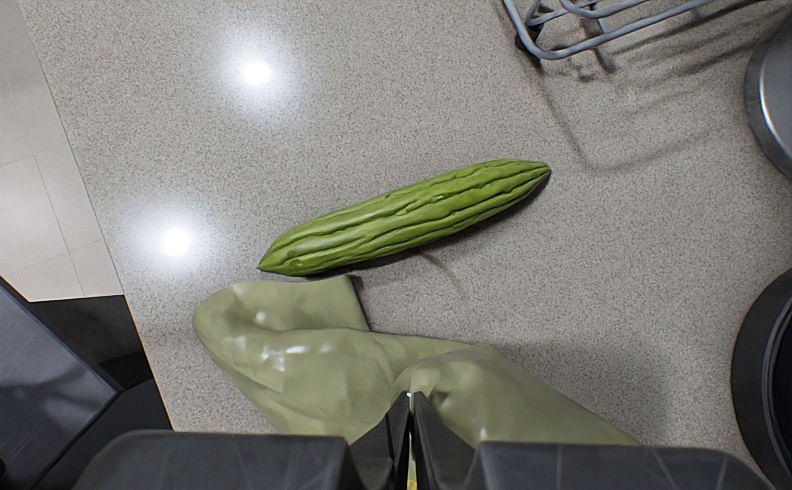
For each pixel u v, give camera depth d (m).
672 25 0.283
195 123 0.258
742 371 0.252
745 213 0.273
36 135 1.136
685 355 0.261
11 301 0.289
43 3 0.260
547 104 0.272
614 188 0.269
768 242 0.272
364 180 0.260
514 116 0.270
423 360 0.152
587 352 0.258
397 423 0.097
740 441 0.258
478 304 0.257
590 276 0.262
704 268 0.267
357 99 0.265
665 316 0.263
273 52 0.265
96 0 0.262
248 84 0.262
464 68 0.272
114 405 0.816
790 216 0.274
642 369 0.258
